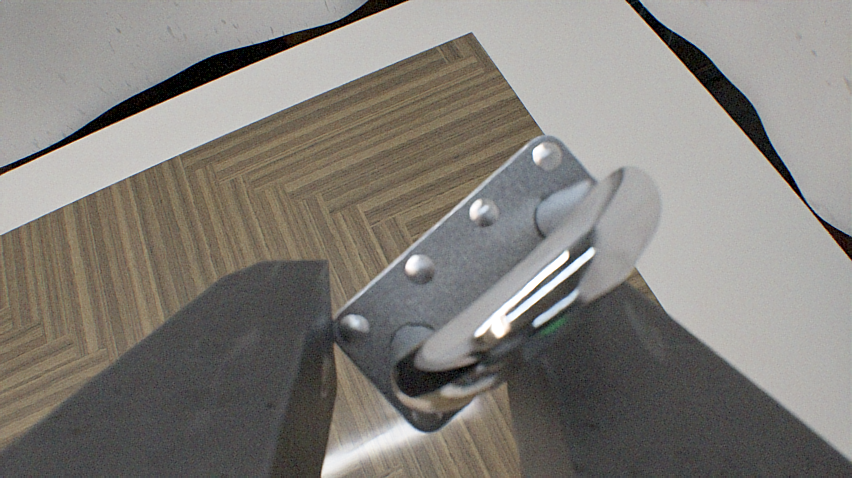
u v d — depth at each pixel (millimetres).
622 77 538
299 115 555
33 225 534
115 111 923
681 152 498
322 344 94
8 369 473
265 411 69
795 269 443
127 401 70
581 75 544
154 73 585
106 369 75
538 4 588
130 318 482
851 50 376
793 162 471
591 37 563
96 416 68
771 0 441
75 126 577
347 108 552
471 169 509
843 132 405
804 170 460
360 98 556
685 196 480
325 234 497
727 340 426
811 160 448
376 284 107
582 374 74
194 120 569
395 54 578
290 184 522
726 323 431
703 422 67
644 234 65
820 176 442
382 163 521
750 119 1466
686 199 479
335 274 480
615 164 499
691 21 533
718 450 63
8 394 463
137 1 521
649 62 543
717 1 497
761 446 63
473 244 108
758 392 71
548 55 558
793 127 458
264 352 78
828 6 386
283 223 506
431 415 105
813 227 456
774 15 446
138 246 511
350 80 569
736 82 518
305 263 99
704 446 64
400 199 504
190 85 951
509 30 577
